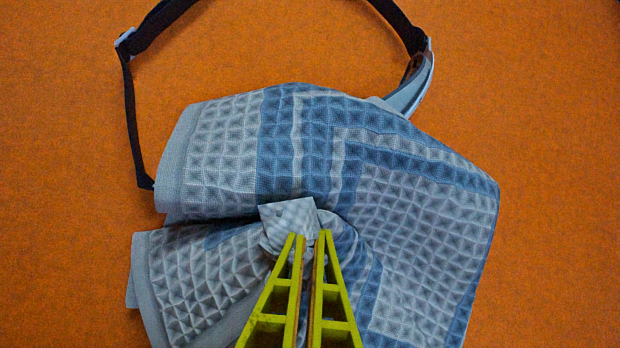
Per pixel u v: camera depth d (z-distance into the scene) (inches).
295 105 6.68
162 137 8.11
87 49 8.21
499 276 8.80
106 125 7.96
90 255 7.40
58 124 7.79
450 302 7.76
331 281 4.63
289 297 4.09
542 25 10.57
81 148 7.78
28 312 7.01
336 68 9.16
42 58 8.00
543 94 10.08
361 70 9.26
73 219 7.48
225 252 6.03
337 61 9.20
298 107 6.64
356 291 7.57
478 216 7.05
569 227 9.39
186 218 7.72
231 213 6.64
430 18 9.94
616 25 11.09
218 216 7.56
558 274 9.08
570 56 10.52
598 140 10.10
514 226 9.13
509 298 8.73
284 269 4.69
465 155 9.29
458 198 6.89
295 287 4.21
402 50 9.58
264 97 6.99
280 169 6.26
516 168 9.46
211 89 8.51
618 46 10.93
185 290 6.10
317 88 6.79
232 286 5.58
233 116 6.84
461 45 9.93
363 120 6.46
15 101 7.73
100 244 7.47
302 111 6.60
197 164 6.18
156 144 8.06
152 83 8.31
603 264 9.35
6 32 7.98
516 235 9.09
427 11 9.96
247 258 5.61
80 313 7.16
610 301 9.18
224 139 6.49
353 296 7.55
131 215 7.68
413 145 6.57
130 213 7.69
